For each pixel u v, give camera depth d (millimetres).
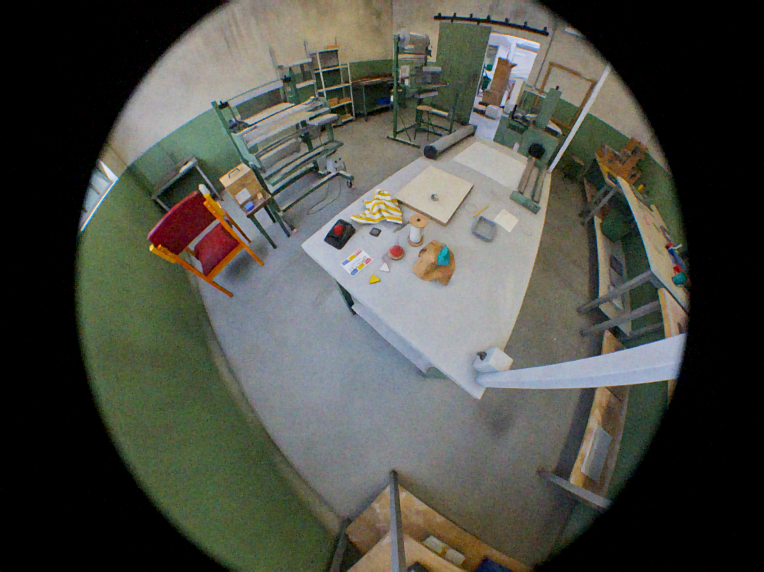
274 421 1098
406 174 965
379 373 1273
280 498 657
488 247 709
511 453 932
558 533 545
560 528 561
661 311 573
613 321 942
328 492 879
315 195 2262
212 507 364
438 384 1219
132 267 778
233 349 1347
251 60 1645
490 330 550
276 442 1026
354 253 706
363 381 1249
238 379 1229
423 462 973
